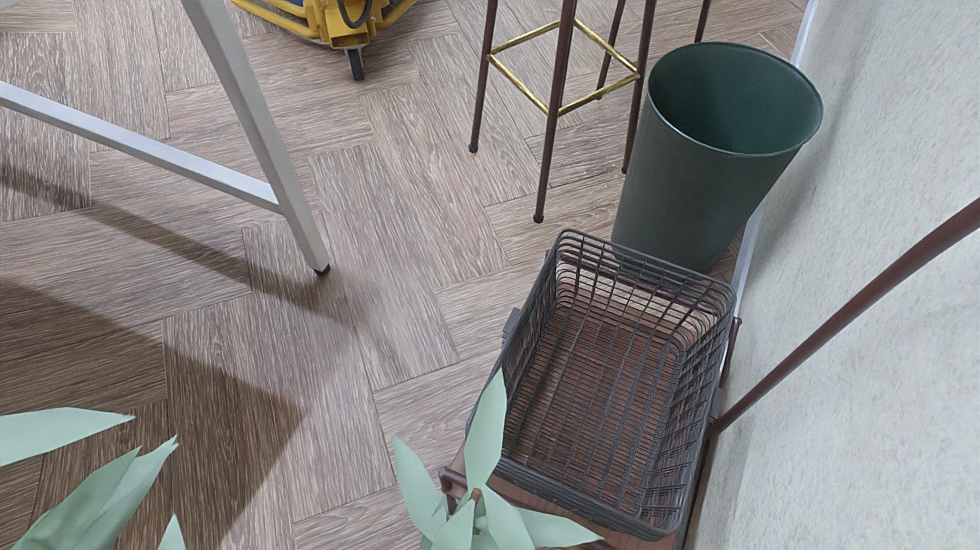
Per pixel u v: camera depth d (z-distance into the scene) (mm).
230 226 1229
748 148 1044
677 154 858
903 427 417
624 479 743
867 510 423
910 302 471
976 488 346
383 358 1065
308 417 1002
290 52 1557
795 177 1020
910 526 380
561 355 898
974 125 508
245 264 1176
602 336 918
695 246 1012
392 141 1379
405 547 892
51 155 1329
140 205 1256
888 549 392
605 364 891
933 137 561
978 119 508
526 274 1174
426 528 232
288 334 1090
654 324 932
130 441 977
